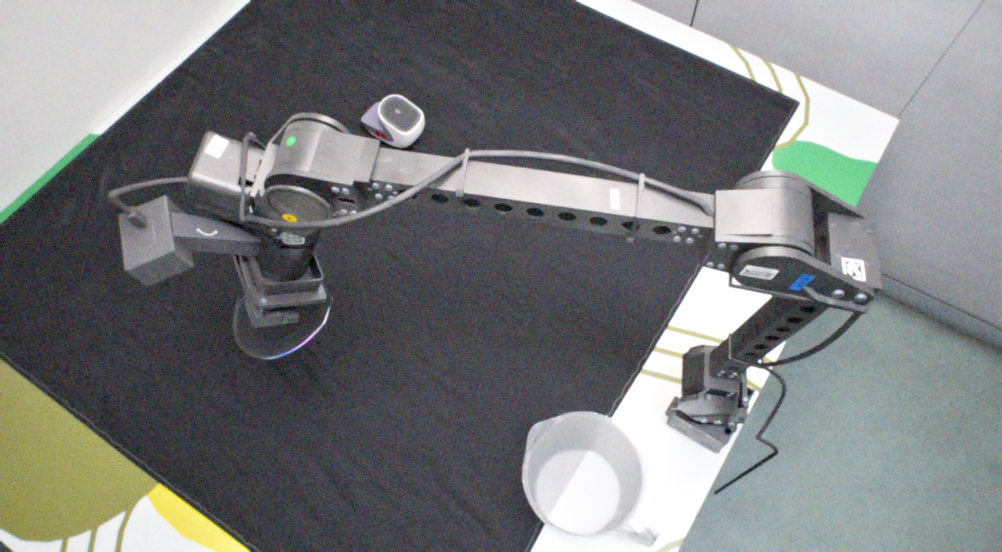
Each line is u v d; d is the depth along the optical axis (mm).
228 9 1436
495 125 1302
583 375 1090
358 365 1100
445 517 1000
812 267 541
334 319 1135
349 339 1119
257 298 663
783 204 547
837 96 1326
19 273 1176
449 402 1073
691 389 896
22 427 1063
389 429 1056
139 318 1138
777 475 1754
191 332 1127
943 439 1790
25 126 1191
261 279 656
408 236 1201
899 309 1948
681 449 1040
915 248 1761
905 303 1947
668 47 1382
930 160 1518
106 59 1257
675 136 1288
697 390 882
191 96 1338
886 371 1870
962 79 1327
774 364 770
